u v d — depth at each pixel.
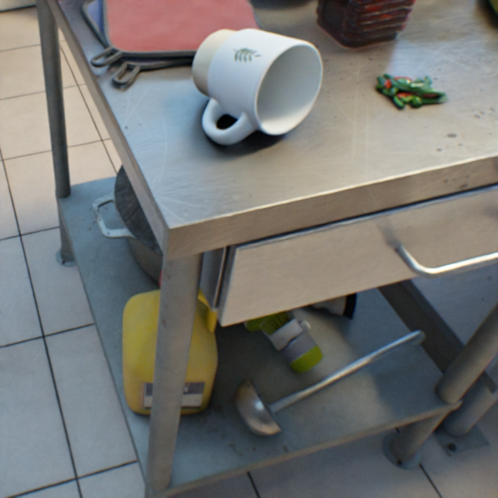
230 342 1.096
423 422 1.058
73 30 0.690
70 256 1.537
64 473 1.167
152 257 1.108
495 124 0.534
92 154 1.870
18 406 1.272
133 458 1.182
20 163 1.853
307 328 1.041
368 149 0.516
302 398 1.011
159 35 0.637
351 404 1.000
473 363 0.913
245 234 0.489
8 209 1.707
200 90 0.563
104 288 1.197
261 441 0.962
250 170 0.503
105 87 0.602
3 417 1.255
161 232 0.482
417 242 0.562
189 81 0.604
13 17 2.557
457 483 1.123
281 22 0.684
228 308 0.554
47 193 1.749
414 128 0.534
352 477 1.139
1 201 1.732
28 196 1.743
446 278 1.204
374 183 0.487
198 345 0.892
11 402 1.279
